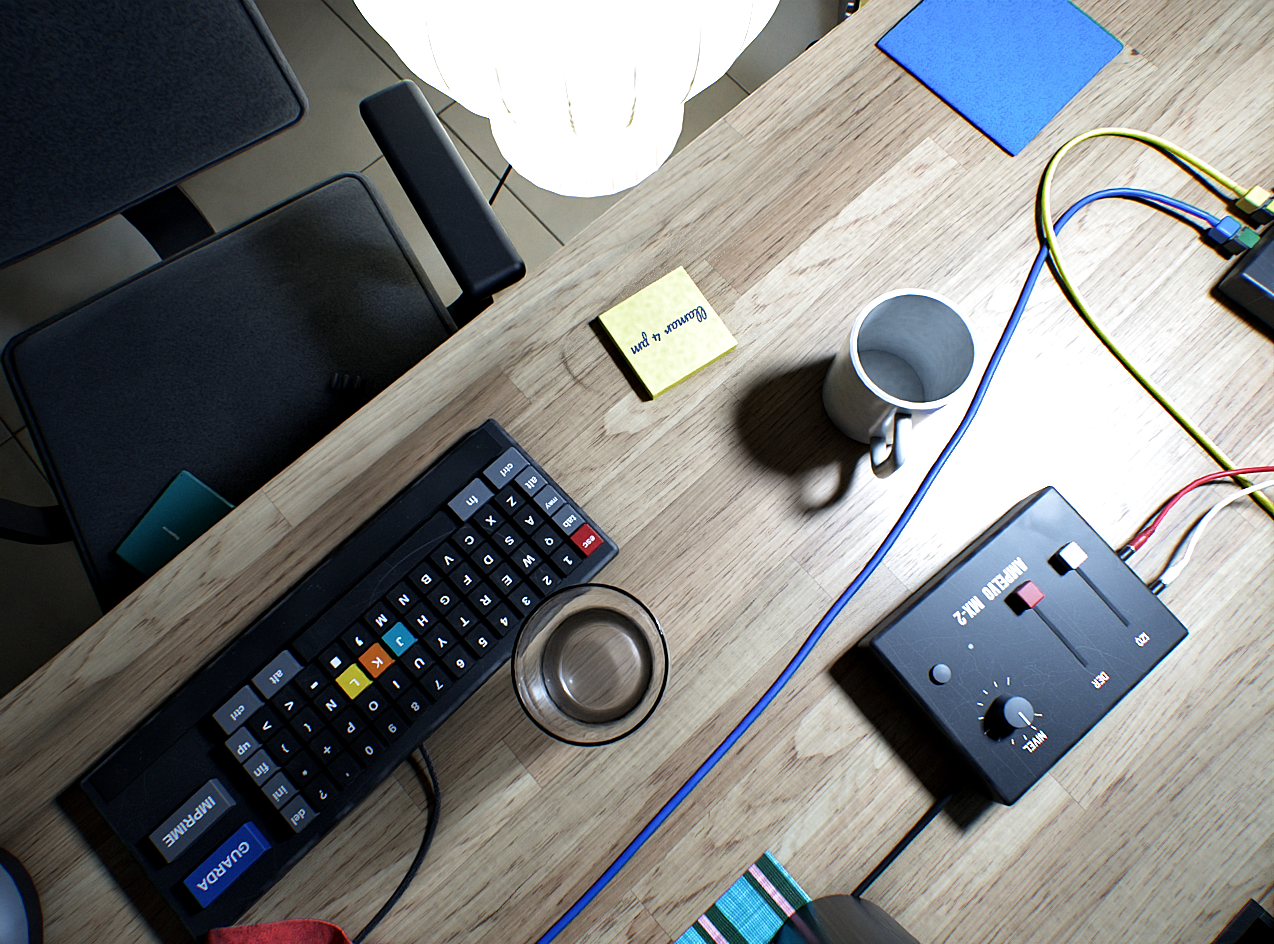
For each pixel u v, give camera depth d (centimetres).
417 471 61.4
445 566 56.4
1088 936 53.6
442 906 54.3
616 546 58.0
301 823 52.5
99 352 93.0
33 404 92.9
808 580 59.3
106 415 91.5
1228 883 54.4
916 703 54.2
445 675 54.7
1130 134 67.4
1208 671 57.6
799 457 61.5
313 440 91.0
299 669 54.9
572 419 62.3
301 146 152.8
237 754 53.6
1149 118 68.3
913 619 54.8
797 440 61.8
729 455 61.5
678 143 152.5
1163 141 66.8
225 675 55.9
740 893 54.3
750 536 60.0
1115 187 66.7
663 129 112.8
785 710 57.1
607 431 62.0
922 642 54.5
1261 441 61.5
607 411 62.4
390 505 58.9
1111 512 60.3
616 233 66.0
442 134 76.5
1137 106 68.6
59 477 91.0
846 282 64.8
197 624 58.8
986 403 62.4
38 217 82.4
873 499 60.7
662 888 54.5
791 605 58.8
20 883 53.7
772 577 59.3
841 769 56.2
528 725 57.0
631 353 62.4
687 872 54.7
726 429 62.0
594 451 61.7
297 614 56.8
